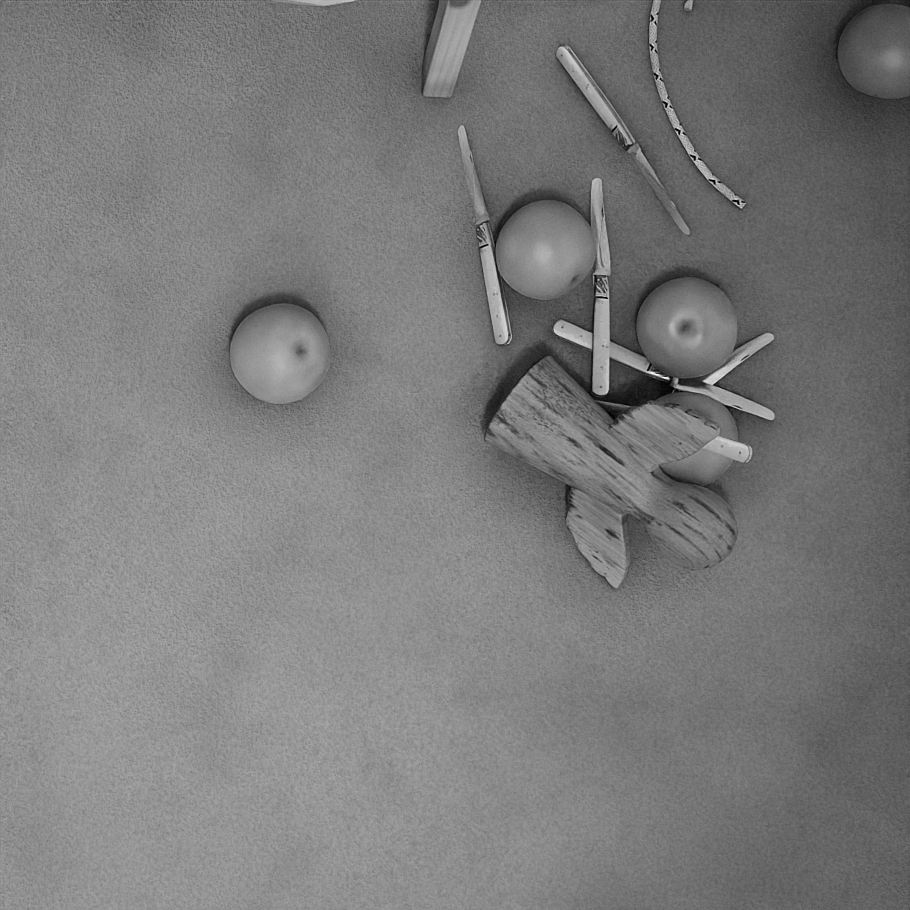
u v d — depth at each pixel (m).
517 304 1.933
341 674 1.871
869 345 1.925
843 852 1.842
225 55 1.977
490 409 1.915
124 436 1.911
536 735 1.861
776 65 1.974
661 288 1.884
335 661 1.873
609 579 1.879
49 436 1.911
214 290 1.936
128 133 1.963
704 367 1.874
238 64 1.975
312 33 1.981
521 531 1.894
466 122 1.964
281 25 1.982
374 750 1.859
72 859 1.843
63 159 1.959
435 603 1.883
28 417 1.914
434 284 1.936
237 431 1.912
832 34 1.979
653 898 1.835
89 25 1.983
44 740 1.861
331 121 1.965
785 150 1.959
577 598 1.883
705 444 1.805
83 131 1.964
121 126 1.964
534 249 1.872
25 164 1.958
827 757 1.857
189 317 1.931
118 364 1.923
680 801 1.850
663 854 1.842
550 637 1.877
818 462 1.905
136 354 1.925
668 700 1.867
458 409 1.915
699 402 1.850
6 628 1.880
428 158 1.958
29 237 1.945
